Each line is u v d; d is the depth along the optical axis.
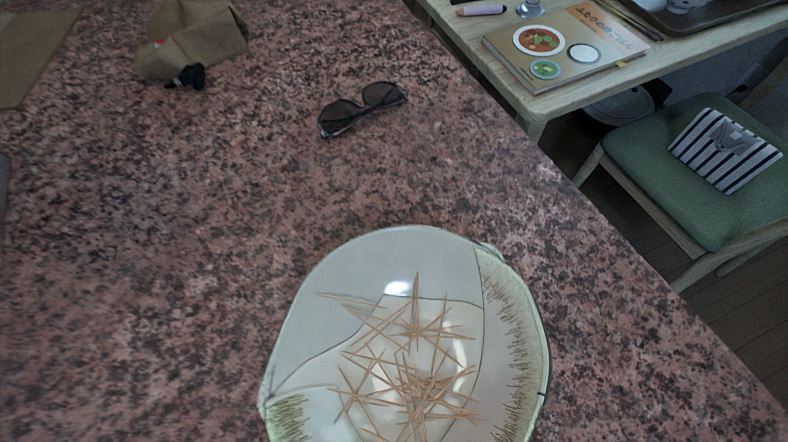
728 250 0.721
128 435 0.318
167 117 0.528
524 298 0.304
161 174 0.472
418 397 0.306
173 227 0.429
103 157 0.492
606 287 0.369
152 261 0.406
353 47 0.597
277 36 0.622
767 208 0.765
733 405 0.311
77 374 0.346
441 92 0.531
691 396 0.316
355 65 0.572
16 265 0.411
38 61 0.606
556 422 0.310
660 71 0.637
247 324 0.365
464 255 0.339
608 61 0.618
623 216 1.274
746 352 1.029
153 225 0.431
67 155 0.497
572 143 1.458
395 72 0.559
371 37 0.609
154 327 0.367
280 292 0.381
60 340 0.364
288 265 0.397
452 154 0.469
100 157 0.492
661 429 0.304
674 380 0.323
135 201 0.451
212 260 0.404
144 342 0.360
